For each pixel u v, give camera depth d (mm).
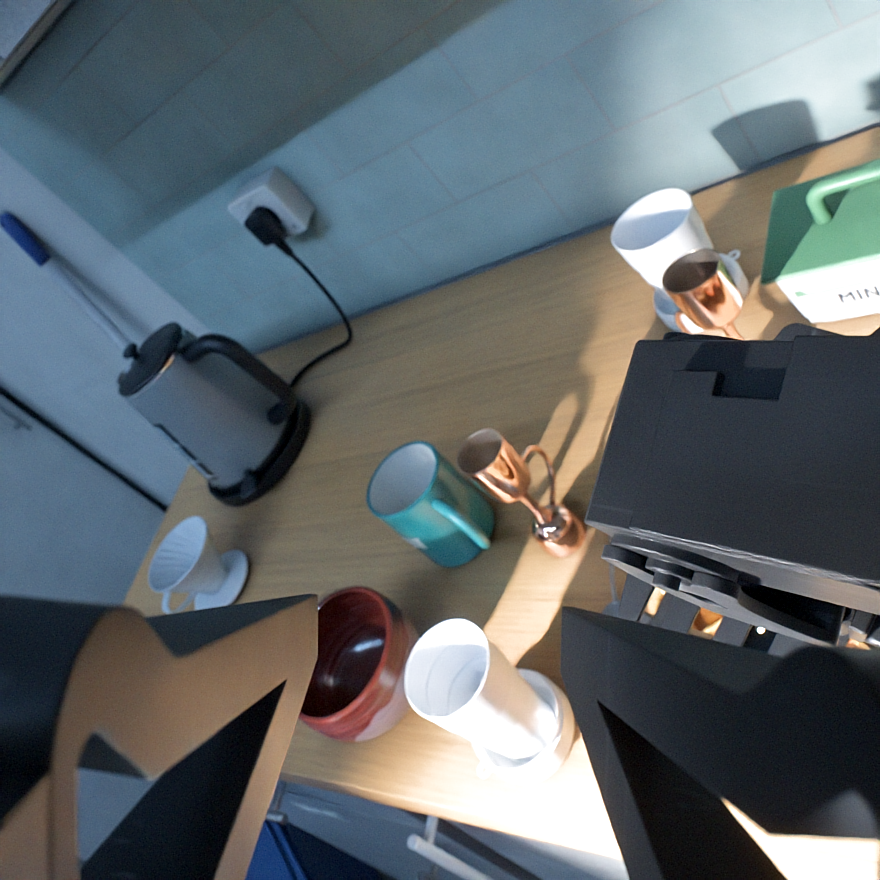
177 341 1000
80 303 1364
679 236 664
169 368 996
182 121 1012
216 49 909
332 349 1168
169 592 932
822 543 139
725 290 578
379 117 905
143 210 1176
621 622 107
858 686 52
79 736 58
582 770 555
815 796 56
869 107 717
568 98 809
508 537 729
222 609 107
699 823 88
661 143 813
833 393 146
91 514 1941
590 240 911
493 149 887
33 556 1826
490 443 649
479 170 915
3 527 1794
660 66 752
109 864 88
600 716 103
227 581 978
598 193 885
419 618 744
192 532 998
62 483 1907
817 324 640
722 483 156
